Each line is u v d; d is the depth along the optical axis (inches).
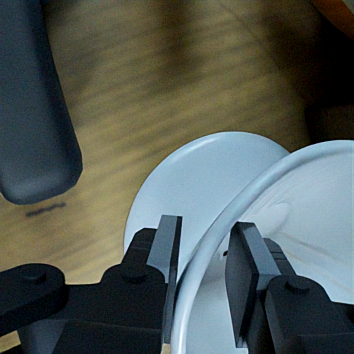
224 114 6.20
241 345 2.69
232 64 6.09
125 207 5.89
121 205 5.86
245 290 2.68
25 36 3.43
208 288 6.21
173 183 5.90
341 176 4.39
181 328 2.91
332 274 5.52
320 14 6.56
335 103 6.08
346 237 5.46
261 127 6.49
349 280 5.26
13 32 3.33
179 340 2.93
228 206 2.96
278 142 6.67
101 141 5.57
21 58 3.44
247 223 3.73
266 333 2.17
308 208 6.08
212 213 6.23
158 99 5.76
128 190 5.86
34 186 3.78
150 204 5.83
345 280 5.31
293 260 6.07
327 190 5.15
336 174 4.32
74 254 5.72
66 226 5.60
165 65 5.70
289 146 6.77
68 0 4.94
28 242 5.42
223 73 6.06
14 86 3.47
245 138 6.25
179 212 6.03
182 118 5.96
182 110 5.93
